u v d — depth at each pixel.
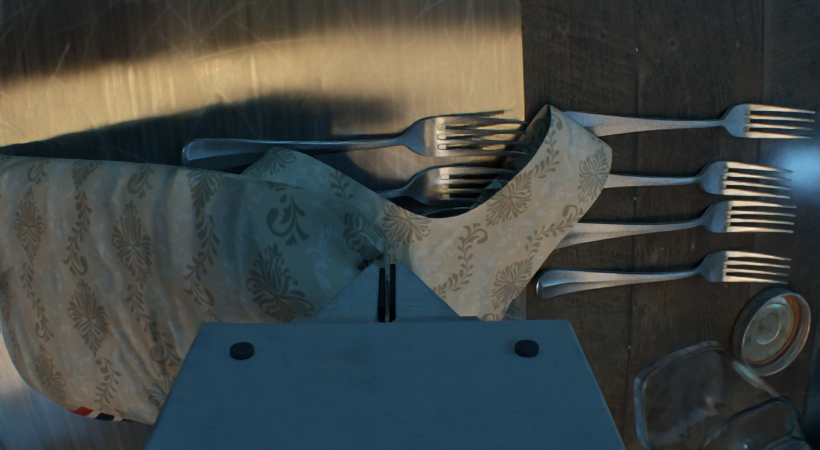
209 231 0.272
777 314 0.531
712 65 0.456
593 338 0.499
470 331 0.179
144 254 0.297
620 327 0.501
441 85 0.422
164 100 0.389
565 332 0.178
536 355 0.168
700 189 0.482
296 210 0.250
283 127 0.409
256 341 0.173
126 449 0.448
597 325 0.496
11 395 0.418
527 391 0.154
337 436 0.139
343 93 0.411
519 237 0.430
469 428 0.142
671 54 0.447
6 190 0.344
